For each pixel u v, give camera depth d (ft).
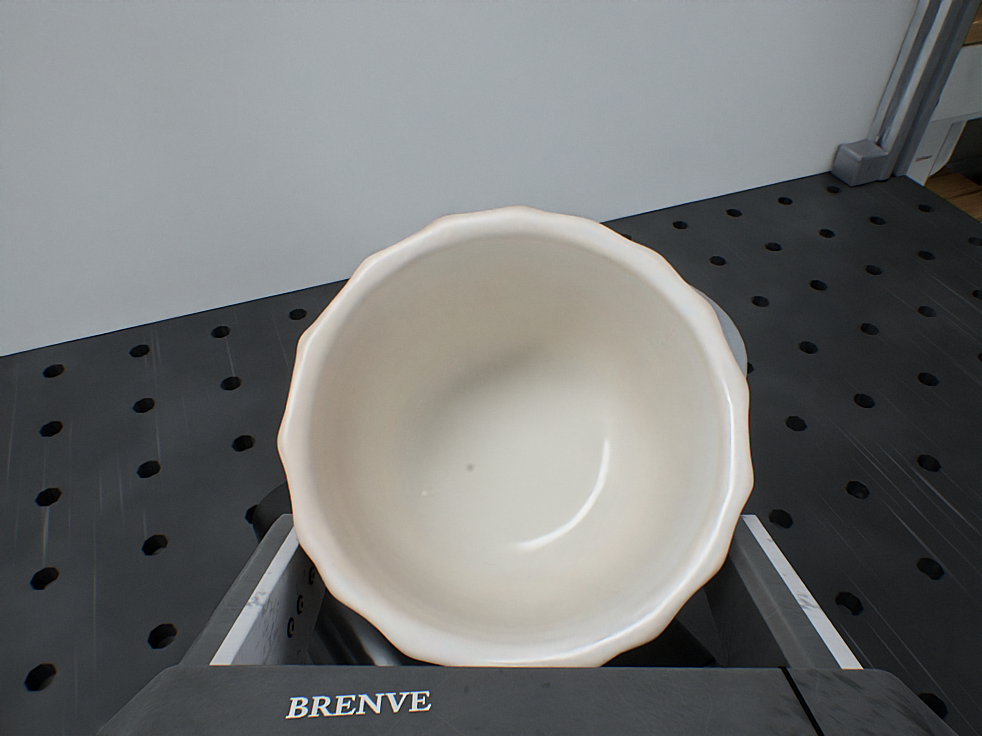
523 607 0.553
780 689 0.290
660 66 1.682
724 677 0.296
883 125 2.034
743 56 1.751
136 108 1.324
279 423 1.411
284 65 1.372
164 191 1.440
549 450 0.662
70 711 1.023
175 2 1.240
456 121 1.579
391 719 0.278
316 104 1.442
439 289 0.553
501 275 0.559
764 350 1.572
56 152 1.322
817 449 1.375
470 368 0.673
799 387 1.493
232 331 1.602
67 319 1.538
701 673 0.298
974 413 1.445
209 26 1.283
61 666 1.068
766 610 0.403
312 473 0.468
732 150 1.933
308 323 1.623
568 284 0.559
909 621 1.130
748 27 1.703
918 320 1.649
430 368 0.653
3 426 1.399
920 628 1.122
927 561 1.217
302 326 1.616
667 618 0.437
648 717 0.278
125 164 1.380
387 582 0.477
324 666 0.303
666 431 0.580
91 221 1.425
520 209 0.497
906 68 1.925
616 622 0.442
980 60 3.261
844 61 1.879
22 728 1.006
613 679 0.295
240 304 1.669
